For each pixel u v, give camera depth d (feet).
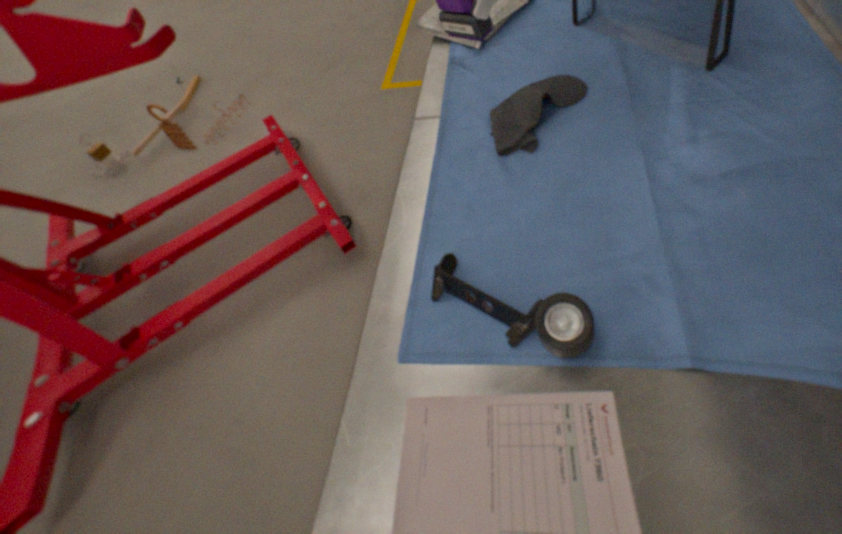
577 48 3.051
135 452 4.777
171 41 3.448
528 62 3.038
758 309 1.773
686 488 1.481
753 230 1.988
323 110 7.928
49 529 4.622
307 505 4.178
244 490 4.353
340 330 5.167
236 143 7.712
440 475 1.587
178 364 5.246
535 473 1.547
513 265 2.059
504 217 2.239
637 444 1.557
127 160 7.857
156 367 5.277
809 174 2.129
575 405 1.655
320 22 10.067
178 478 4.544
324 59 9.027
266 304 5.549
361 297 5.397
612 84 2.756
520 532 1.470
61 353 5.173
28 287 5.181
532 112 2.639
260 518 4.207
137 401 5.081
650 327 1.789
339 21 9.960
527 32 3.275
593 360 1.743
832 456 1.508
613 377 1.696
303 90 8.430
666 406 1.613
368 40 9.239
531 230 2.165
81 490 4.719
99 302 5.590
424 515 1.532
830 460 1.503
